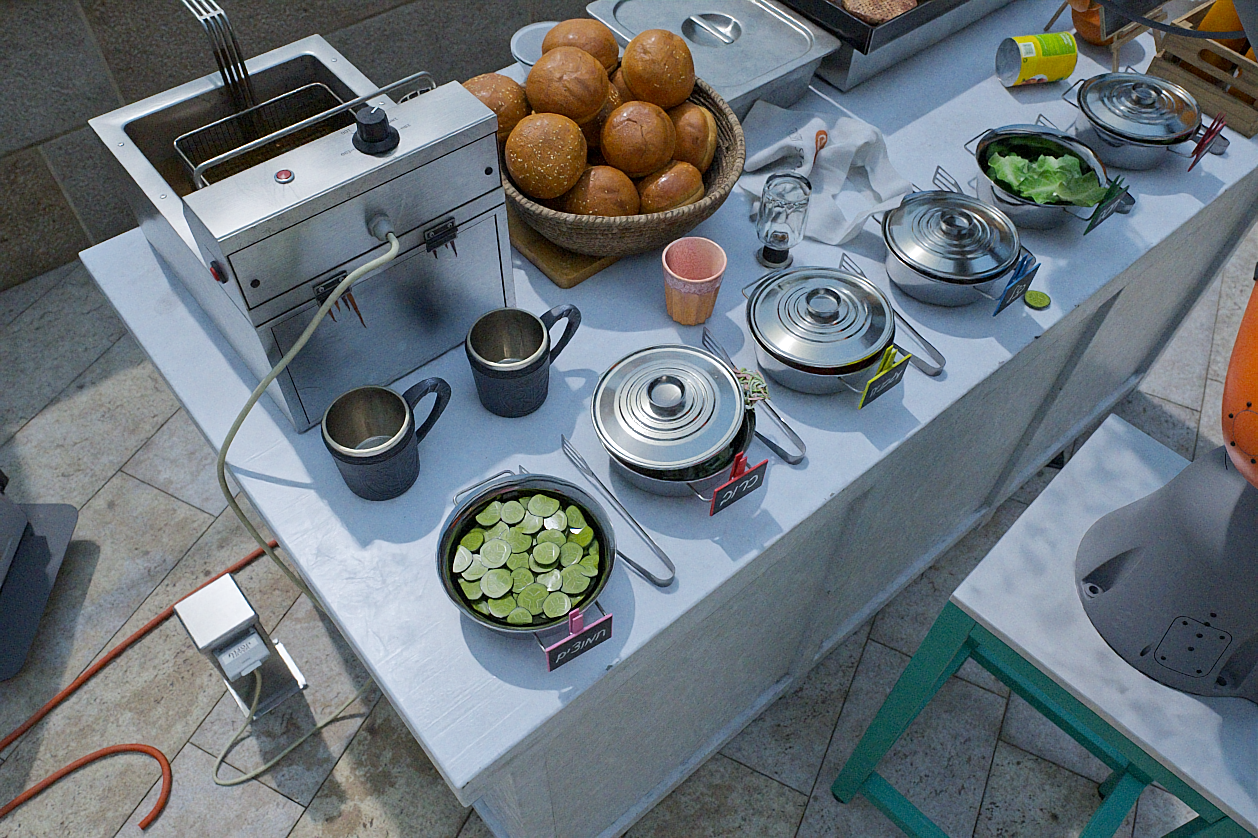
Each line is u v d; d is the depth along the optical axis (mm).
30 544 1902
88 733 1764
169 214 1098
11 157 2223
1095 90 1500
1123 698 1048
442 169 1031
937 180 1466
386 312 1115
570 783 1274
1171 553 1000
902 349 1242
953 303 1292
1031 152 1469
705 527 1091
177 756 1744
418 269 1104
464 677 979
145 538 2007
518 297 1297
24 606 1824
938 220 1292
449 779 923
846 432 1177
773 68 1467
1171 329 2117
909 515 1601
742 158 1280
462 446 1149
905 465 1368
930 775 1761
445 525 1009
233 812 1689
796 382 1186
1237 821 986
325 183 955
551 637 1007
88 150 2330
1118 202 1361
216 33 1178
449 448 1146
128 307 1267
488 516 1034
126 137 1177
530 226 1350
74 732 1765
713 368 1120
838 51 1548
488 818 1604
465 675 980
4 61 2091
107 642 1871
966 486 1766
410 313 1142
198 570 1967
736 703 1650
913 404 1206
